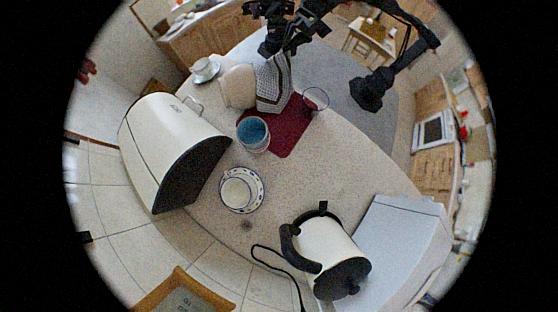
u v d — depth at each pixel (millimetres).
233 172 348
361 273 122
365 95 448
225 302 80
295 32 540
